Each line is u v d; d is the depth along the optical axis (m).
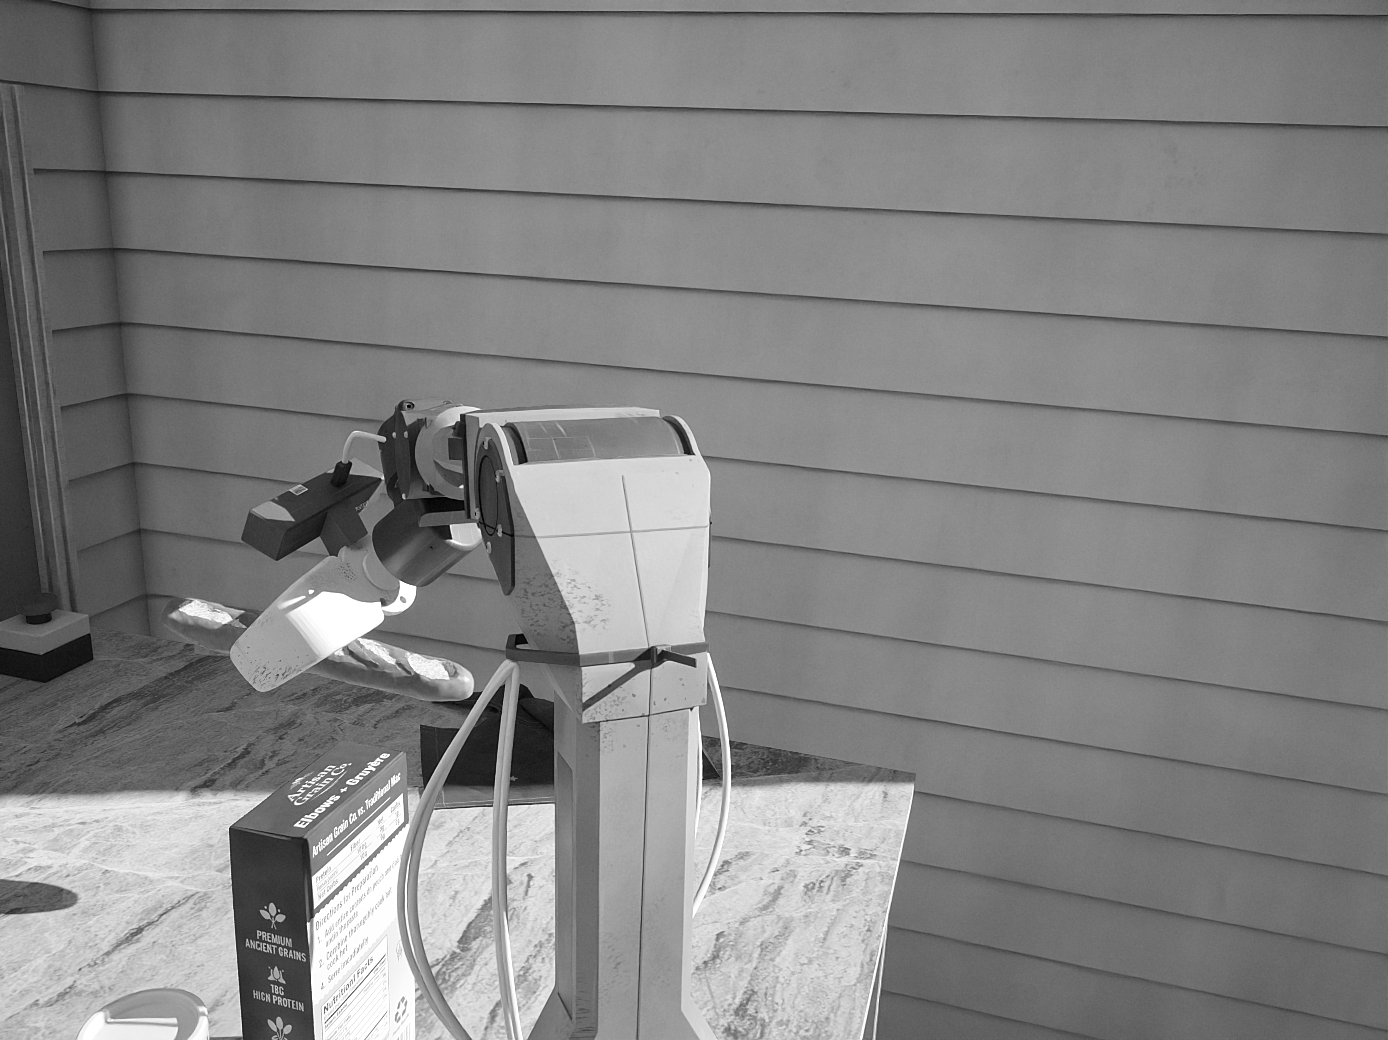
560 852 0.454
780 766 1.092
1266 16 1.274
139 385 1.826
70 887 0.861
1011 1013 1.680
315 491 0.788
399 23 1.556
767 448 1.560
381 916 0.649
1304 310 1.333
